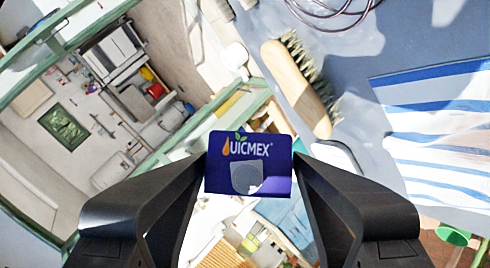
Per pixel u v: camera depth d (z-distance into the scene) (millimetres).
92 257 64
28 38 1018
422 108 278
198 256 2370
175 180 98
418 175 367
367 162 445
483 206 293
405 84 271
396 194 80
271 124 2433
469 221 351
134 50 3426
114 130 4474
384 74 284
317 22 297
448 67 220
